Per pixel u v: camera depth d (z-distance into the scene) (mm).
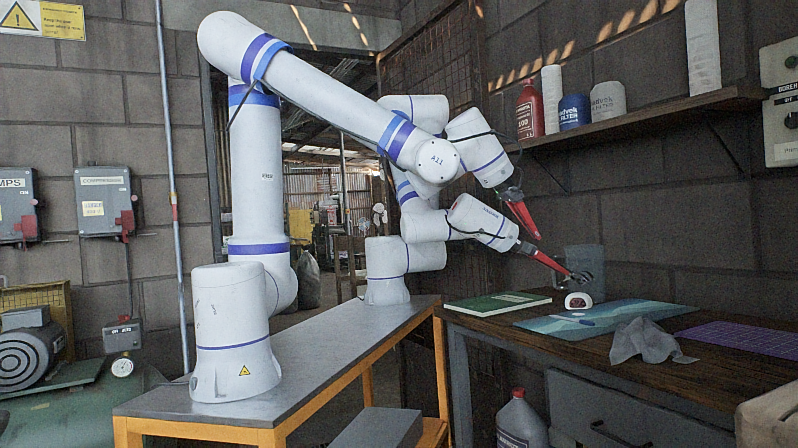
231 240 1180
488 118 1829
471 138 1094
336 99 1023
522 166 1850
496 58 1947
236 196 1182
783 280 1077
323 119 1011
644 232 1386
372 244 1921
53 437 1480
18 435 1454
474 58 1836
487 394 1951
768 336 940
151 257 2113
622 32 1406
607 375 938
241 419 884
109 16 2059
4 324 1573
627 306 1288
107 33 2055
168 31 2164
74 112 1994
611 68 1448
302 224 13307
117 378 1669
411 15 2585
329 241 10421
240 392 978
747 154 1117
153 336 2111
